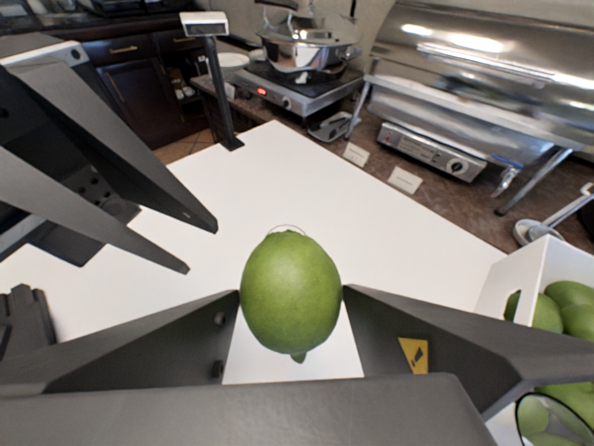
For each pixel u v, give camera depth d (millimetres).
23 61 86
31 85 82
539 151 533
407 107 680
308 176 595
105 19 1347
